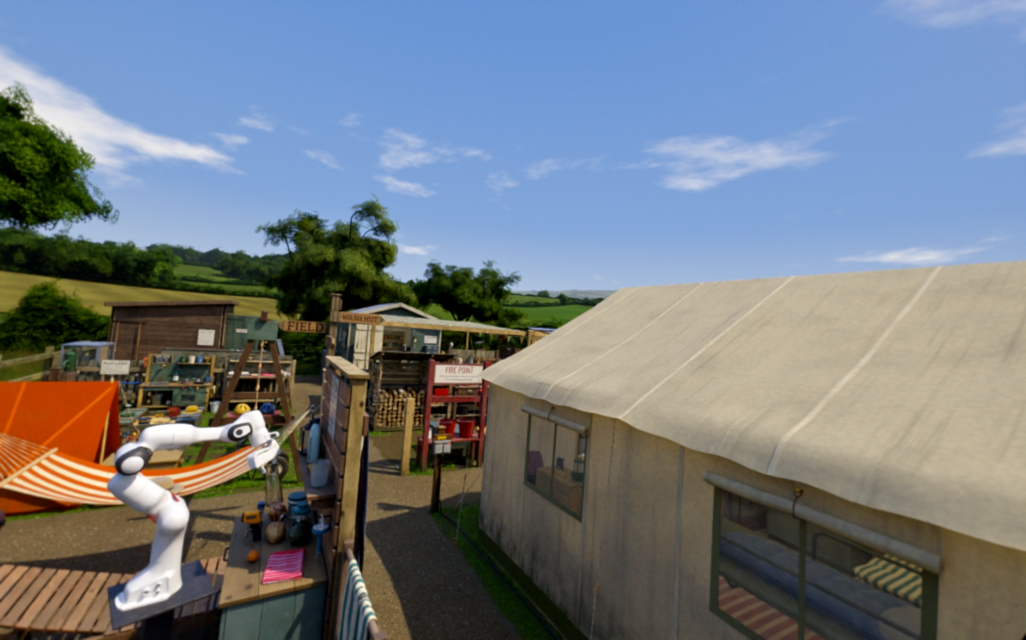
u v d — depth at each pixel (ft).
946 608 4.511
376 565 11.892
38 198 47.788
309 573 6.605
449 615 10.075
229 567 6.634
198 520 13.737
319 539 6.716
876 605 5.991
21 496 13.504
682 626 7.137
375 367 26.730
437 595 10.778
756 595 6.383
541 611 10.409
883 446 5.387
